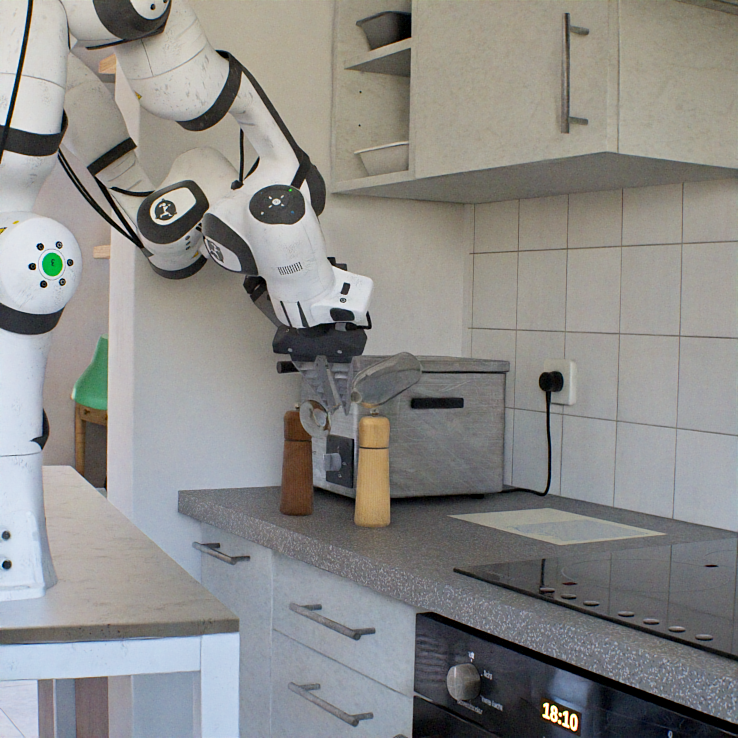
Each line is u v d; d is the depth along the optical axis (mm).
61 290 1237
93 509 1851
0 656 1138
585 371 2265
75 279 1252
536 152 1851
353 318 1637
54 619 1176
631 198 2153
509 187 2223
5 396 1272
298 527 1931
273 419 2417
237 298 2367
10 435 1279
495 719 1441
